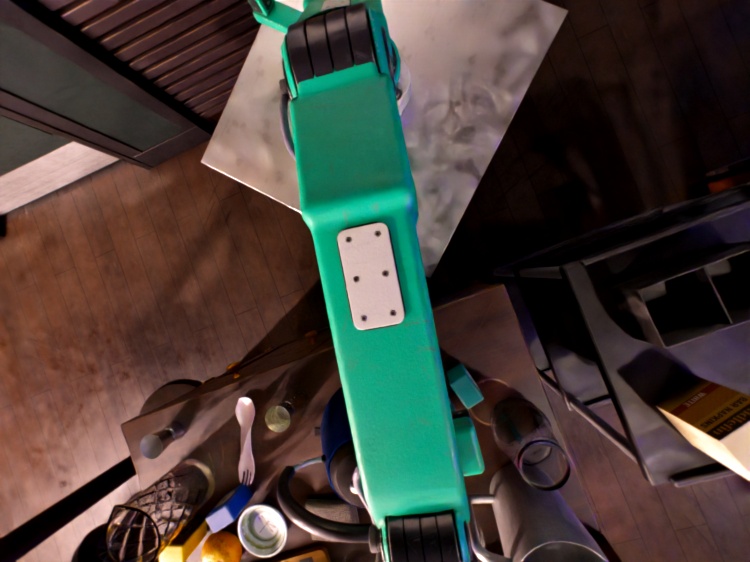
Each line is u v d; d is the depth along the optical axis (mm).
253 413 669
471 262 1486
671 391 628
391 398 225
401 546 227
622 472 1418
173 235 1679
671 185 1374
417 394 223
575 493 597
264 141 776
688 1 1357
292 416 609
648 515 1409
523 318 1299
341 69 237
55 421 1788
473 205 1481
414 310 221
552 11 688
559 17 687
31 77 1040
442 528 227
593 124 1409
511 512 504
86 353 1757
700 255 599
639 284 577
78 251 1753
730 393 550
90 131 1315
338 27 234
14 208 1773
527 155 1446
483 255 1479
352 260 223
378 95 232
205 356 1667
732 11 1337
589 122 1411
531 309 982
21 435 1817
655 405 632
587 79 1409
